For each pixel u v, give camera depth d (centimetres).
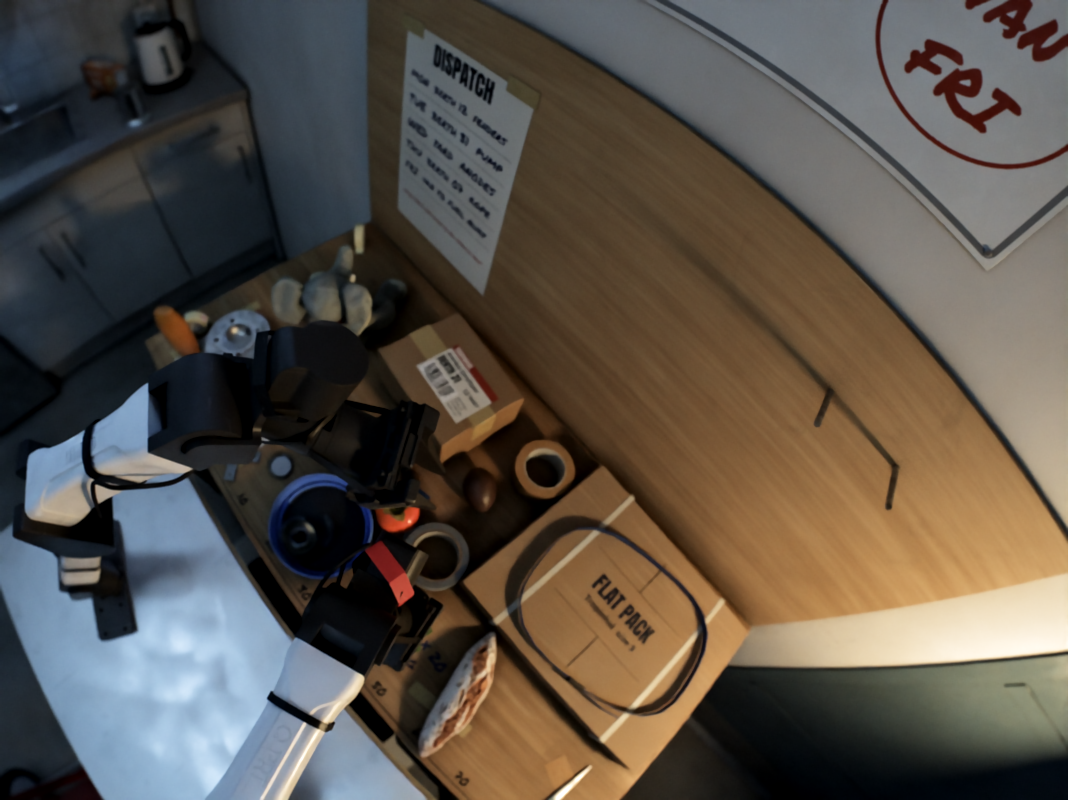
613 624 72.5
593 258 62.8
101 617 54.7
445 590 74.8
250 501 73.6
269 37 96.5
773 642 81.7
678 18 35.6
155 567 61.7
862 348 40.4
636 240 55.4
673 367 63.0
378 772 56.6
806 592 65.3
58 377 151.2
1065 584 31.5
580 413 87.6
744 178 40.5
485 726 65.7
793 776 115.6
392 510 74.1
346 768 55.8
